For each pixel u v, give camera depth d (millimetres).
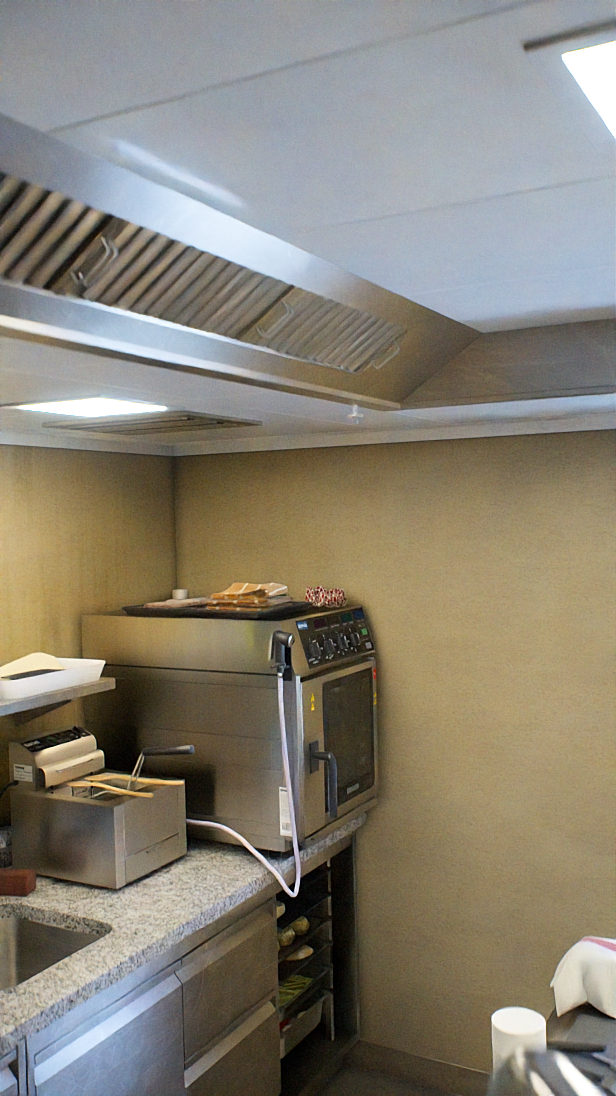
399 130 1198
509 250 1755
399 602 3317
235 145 1233
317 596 3301
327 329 2062
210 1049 2697
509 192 1439
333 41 971
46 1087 2124
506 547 3136
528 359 2496
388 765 3360
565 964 2004
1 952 2652
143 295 1613
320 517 3444
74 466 3256
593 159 1312
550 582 3075
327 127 1184
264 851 3014
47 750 2912
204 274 1646
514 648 3137
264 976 2898
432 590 3259
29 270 1386
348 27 944
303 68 1027
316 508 3449
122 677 3167
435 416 2930
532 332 2488
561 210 1530
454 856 3261
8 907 2651
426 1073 3337
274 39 964
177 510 3727
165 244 1504
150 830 2823
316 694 2970
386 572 3334
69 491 3235
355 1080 3386
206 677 3014
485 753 3196
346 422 3049
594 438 2994
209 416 2703
